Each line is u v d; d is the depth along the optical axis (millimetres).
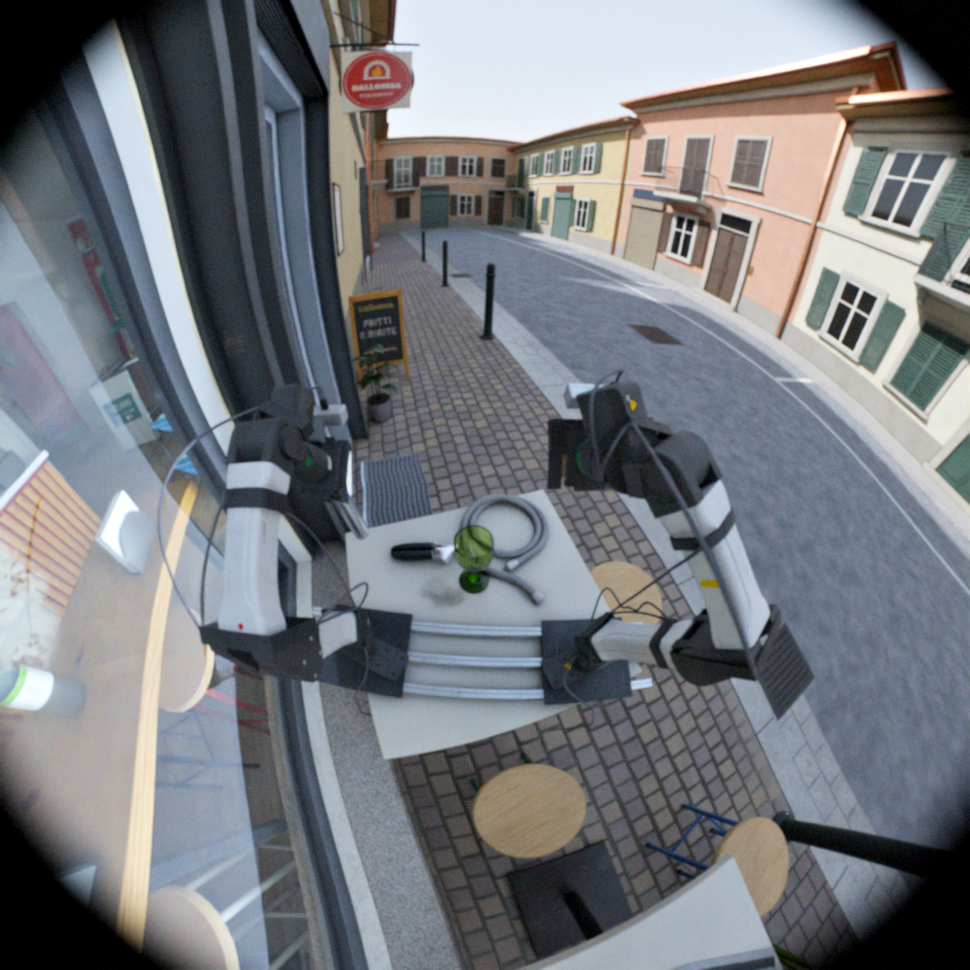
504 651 669
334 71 1048
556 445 456
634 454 317
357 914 241
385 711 550
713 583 279
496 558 840
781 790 663
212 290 397
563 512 1904
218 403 506
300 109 656
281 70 395
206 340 424
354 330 2486
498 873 600
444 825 755
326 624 413
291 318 1367
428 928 241
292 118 674
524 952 347
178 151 190
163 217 227
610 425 331
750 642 245
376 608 719
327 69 559
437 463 2135
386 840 399
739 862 334
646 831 690
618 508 1941
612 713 1119
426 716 553
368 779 514
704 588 292
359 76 966
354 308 2395
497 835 510
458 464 2139
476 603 750
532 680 623
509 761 979
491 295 3239
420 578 786
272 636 234
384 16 2044
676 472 270
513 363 3188
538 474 2111
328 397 1843
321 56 455
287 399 368
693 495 262
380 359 2693
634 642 432
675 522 290
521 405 2653
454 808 814
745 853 349
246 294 439
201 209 281
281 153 783
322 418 464
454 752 997
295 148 795
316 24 333
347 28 1011
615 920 403
